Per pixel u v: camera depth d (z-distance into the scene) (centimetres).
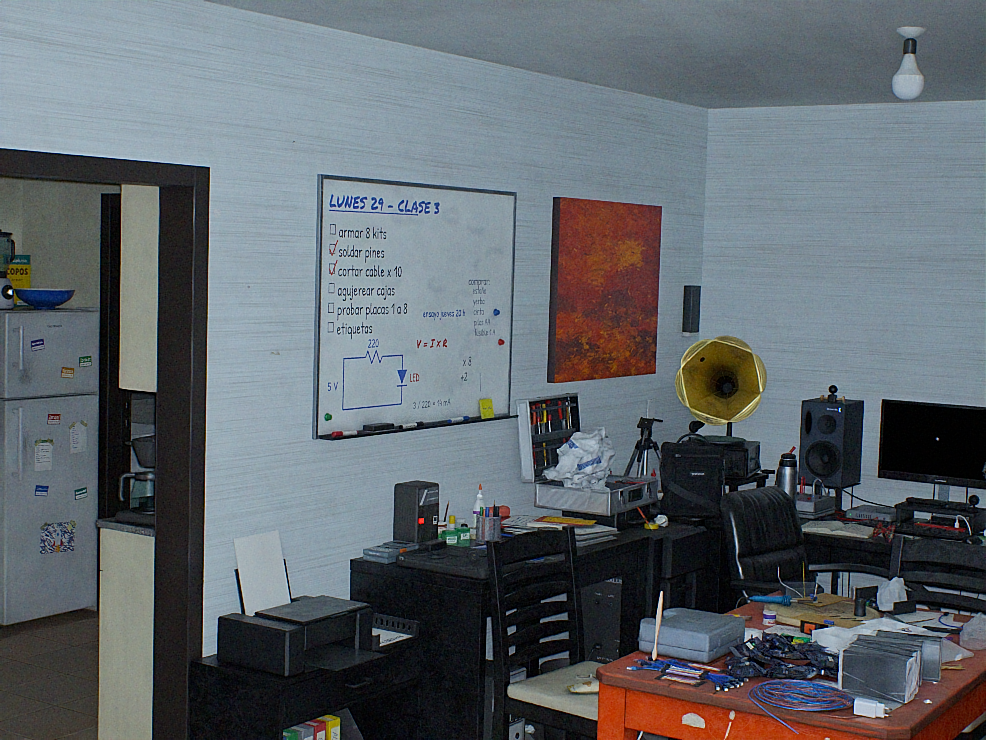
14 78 419.4
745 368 714.4
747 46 539.1
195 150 476.9
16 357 721.4
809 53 552.2
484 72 601.7
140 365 514.7
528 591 513.4
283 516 522.2
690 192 752.1
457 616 525.3
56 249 783.2
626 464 717.6
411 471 580.2
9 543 725.3
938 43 518.3
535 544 518.5
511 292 625.2
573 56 579.7
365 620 499.3
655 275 719.9
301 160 517.5
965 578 520.6
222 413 494.6
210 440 490.9
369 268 549.2
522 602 512.2
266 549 504.4
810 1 443.5
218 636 484.6
